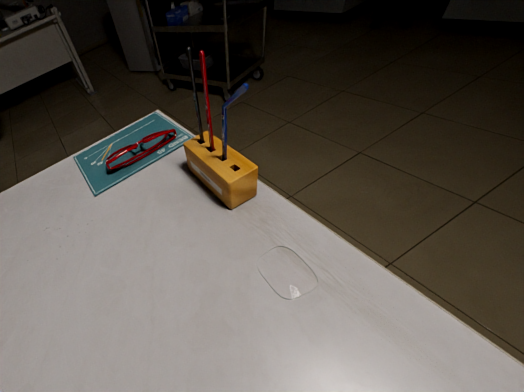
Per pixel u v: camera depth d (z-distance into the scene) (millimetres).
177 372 205
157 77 2597
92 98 2710
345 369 179
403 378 168
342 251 232
